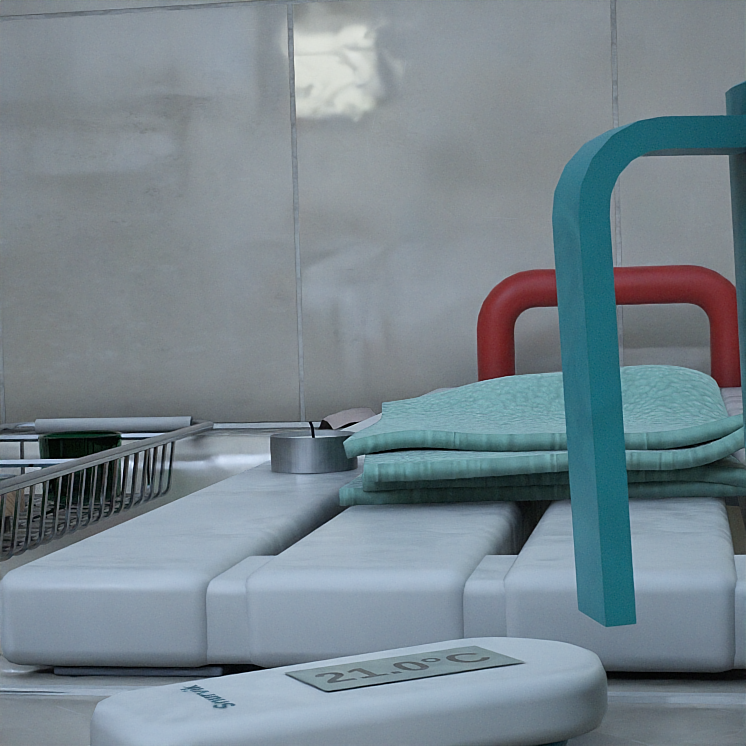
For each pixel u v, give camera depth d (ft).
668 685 1.505
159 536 1.805
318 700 1.182
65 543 4.284
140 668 1.601
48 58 4.606
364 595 1.539
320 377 4.518
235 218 4.537
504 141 4.401
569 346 1.081
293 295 4.520
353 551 1.661
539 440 2.010
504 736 1.218
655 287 4.069
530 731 1.226
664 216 4.339
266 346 4.540
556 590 1.509
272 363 4.539
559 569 1.523
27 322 4.654
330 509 2.100
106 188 4.595
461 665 1.273
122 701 1.196
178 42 4.540
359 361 4.497
